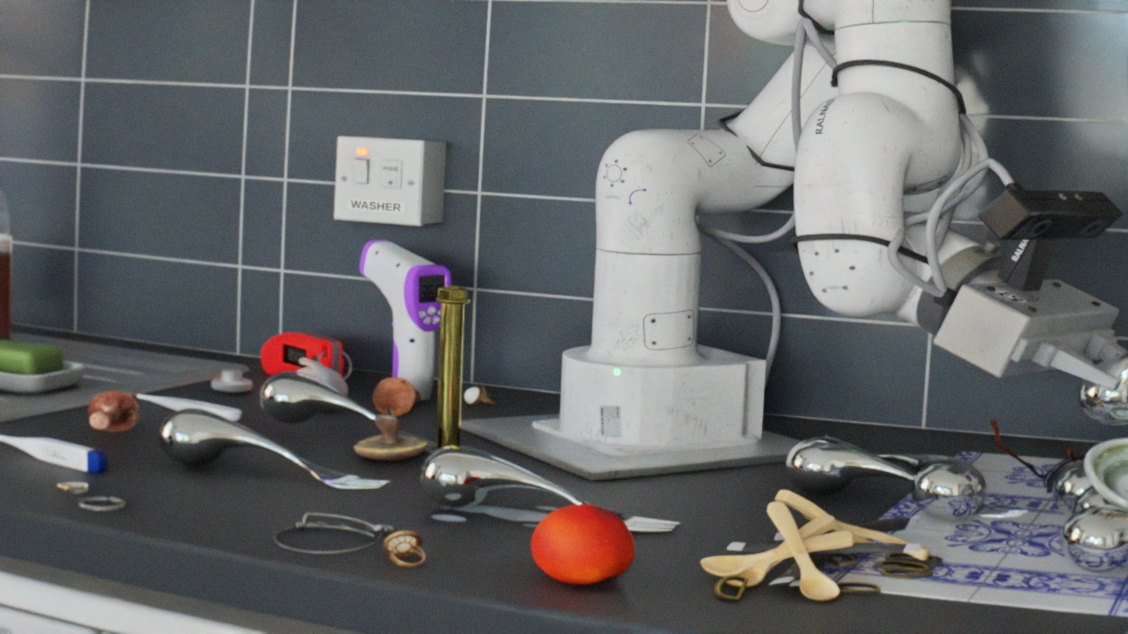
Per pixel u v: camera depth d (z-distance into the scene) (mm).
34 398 1383
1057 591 947
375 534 1000
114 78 1726
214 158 1683
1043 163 1426
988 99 1441
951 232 1176
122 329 1718
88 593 1023
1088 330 1133
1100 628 876
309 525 1017
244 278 1669
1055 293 1145
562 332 1559
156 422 1311
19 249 1765
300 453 1238
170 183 1700
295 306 1650
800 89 1255
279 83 1660
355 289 1628
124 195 1719
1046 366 1074
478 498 1087
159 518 1014
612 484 1197
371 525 1010
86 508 1019
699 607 901
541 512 1103
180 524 1005
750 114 1408
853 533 1015
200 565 954
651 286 1308
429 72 1607
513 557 986
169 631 998
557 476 1214
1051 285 1164
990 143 1440
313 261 1644
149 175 1709
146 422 1308
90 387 1455
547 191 1566
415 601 908
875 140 1128
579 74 1559
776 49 1501
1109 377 1057
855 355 1472
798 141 1273
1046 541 1065
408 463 1229
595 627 874
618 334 1311
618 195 1312
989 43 1442
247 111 1671
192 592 956
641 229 1307
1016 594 940
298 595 932
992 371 1076
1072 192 1139
